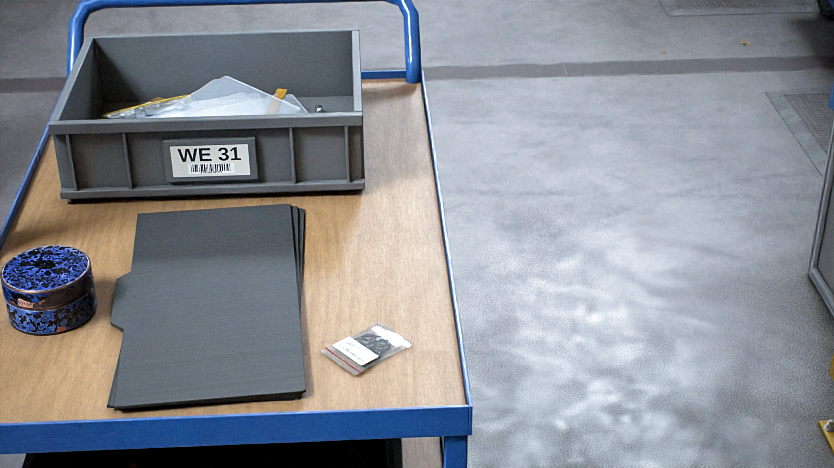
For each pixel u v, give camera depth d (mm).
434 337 1431
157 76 1911
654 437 2661
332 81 1931
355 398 1338
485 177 3633
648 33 4539
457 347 1414
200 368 1364
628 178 3623
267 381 1344
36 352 1411
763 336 2965
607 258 3260
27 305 1418
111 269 1556
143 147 1661
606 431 2678
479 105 4040
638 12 4713
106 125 1632
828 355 2901
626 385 2811
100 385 1360
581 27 4591
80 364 1392
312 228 1636
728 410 2735
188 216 1640
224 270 1530
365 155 1808
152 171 1680
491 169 3674
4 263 1569
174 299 1477
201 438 1308
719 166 3681
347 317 1465
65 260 1463
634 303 3085
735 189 3564
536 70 4268
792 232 3364
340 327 1448
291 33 1888
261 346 1398
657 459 2602
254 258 1553
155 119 1637
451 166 3691
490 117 3965
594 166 3685
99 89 1904
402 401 1333
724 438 2657
